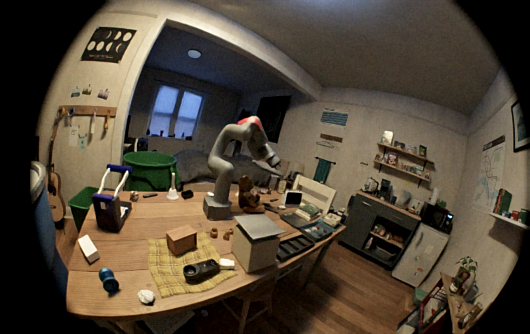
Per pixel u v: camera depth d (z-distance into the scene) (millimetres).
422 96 1481
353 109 2464
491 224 335
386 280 1412
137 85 2457
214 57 2302
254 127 751
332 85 2648
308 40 1461
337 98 2669
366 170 2340
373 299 1103
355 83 2216
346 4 660
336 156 2720
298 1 786
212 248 509
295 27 1243
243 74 3124
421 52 749
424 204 1504
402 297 1074
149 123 3275
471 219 696
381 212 1732
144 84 2611
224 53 2135
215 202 721
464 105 878
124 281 199
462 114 1055
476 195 699
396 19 554
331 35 1226
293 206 1182
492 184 419
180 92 3615
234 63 2558
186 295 282
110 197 304
